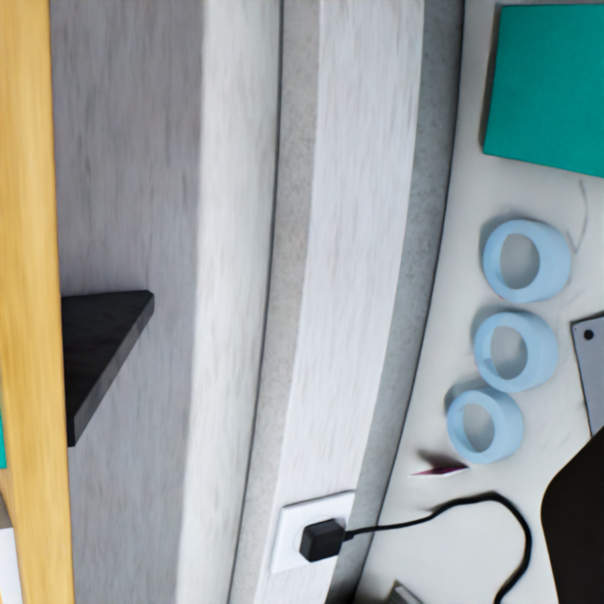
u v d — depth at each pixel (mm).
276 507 548
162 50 383
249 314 506
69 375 304
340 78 374
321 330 469
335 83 375
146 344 490
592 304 385
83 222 429
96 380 298
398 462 641
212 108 413
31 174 175
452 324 533
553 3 337
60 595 259
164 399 520
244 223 465
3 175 173
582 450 61
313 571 613
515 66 372
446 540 580
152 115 405
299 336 466
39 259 189
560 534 61
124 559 595
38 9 152
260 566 585
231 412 548
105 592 609
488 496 511
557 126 355
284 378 496
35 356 204
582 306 394
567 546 59
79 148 402
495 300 478
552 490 66
